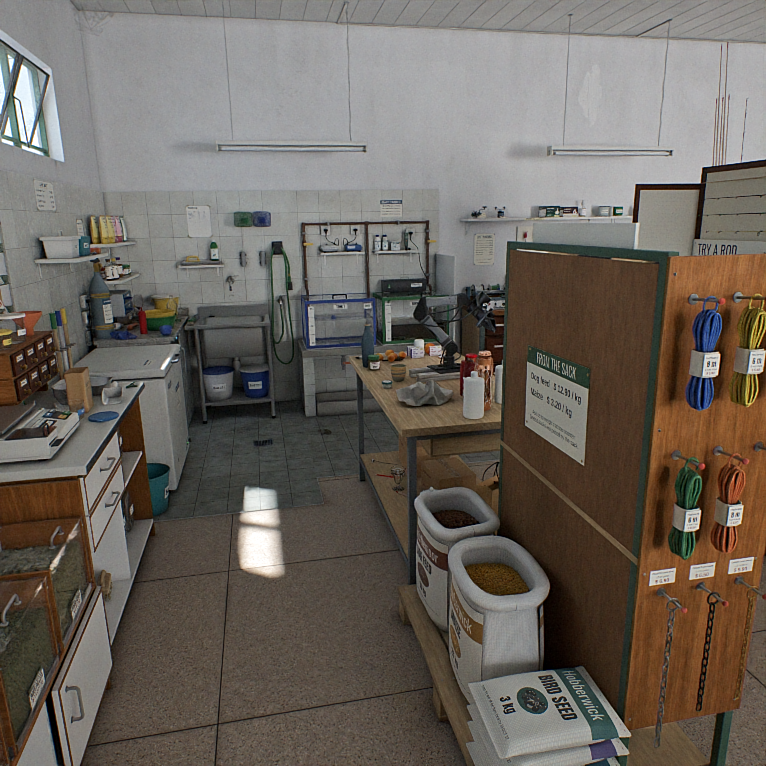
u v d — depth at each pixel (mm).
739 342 1428
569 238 1880
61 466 2126
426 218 5880
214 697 2271
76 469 2127
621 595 1686
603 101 5969
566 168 6057
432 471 3383
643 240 4053
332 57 5379
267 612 2763
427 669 2394
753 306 1466
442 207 5899
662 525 1571
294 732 2109
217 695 2281
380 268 5906
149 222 5388
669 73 6036
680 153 6265
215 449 4768
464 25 5453
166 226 5424
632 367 1564
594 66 5868
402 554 2918
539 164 5991
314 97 5428
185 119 5261
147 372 3735
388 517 3237
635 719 1718
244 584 2981
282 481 4154
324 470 4326
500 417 2697
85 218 4649
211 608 2799
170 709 2219
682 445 1523
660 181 6295
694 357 1401
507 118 5819
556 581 2074
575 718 1636
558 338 1943
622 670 1705
